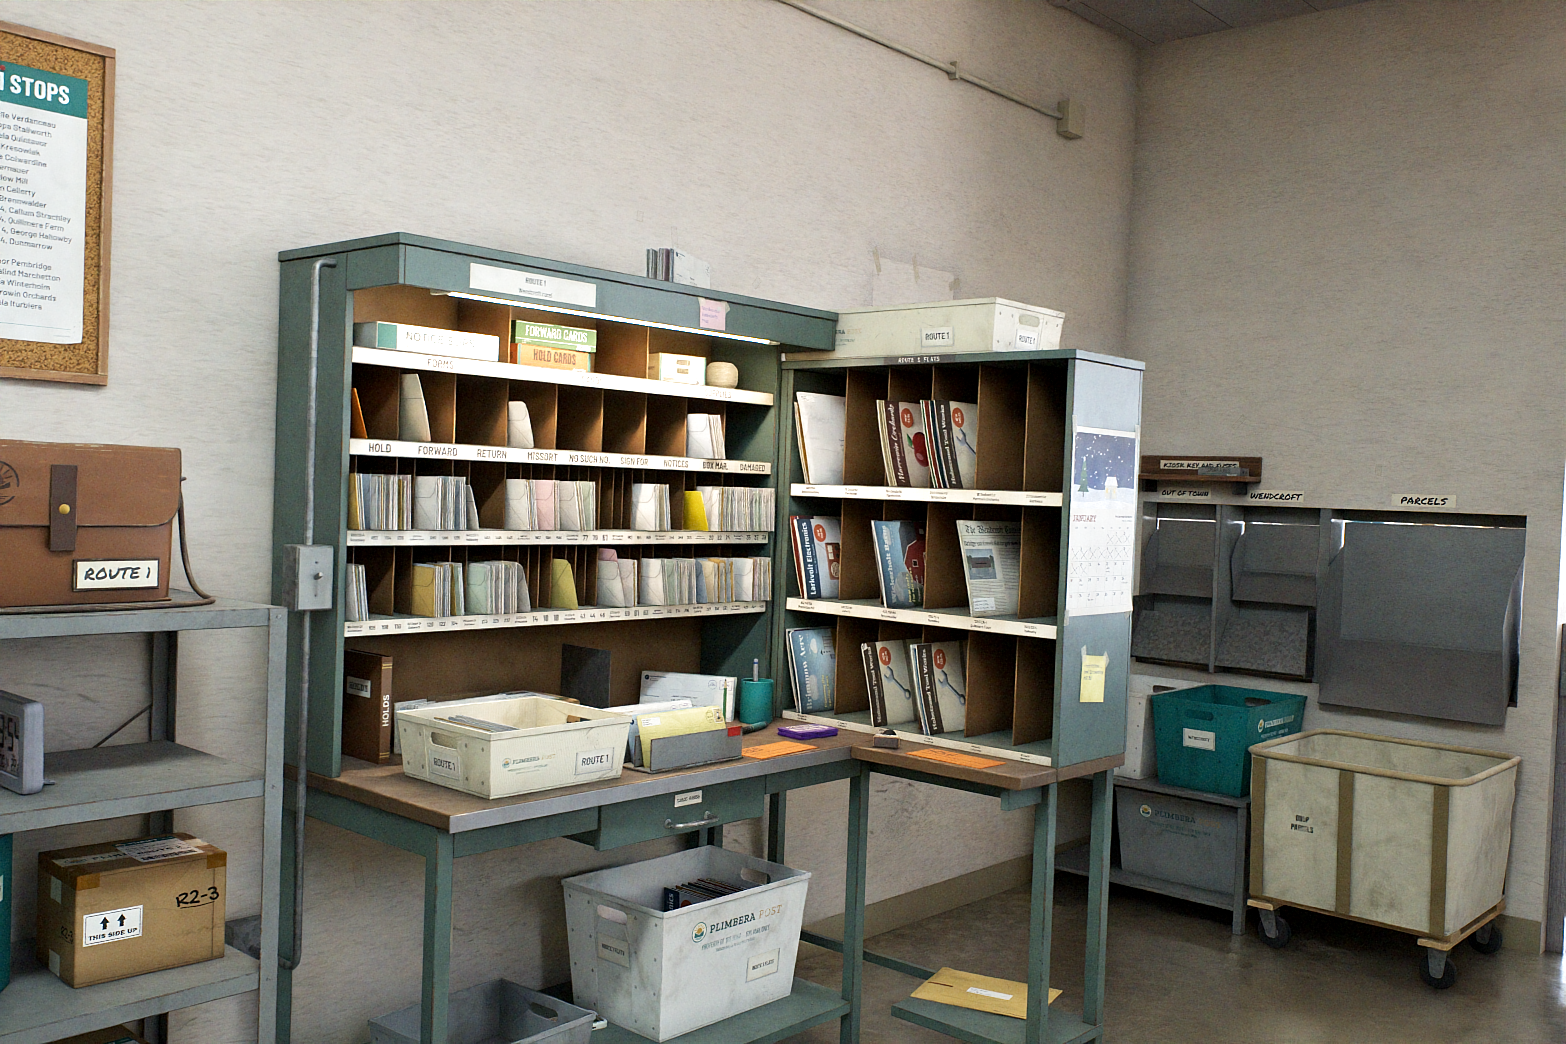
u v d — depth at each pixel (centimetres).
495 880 320.0
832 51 394.2
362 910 294.5
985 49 450.1
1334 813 409.7
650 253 314.6
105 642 252.7
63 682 247.6
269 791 230.8
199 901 233.8
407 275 247.5
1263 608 502.5
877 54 409.2
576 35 326.2
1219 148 502.9
